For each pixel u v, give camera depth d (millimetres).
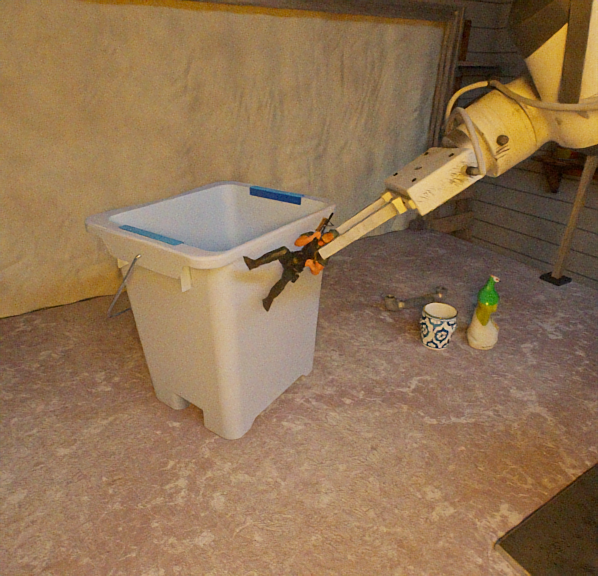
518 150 490
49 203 1011
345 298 1164
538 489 643
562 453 703
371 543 566
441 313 982
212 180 1206
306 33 1175
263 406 755
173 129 1090
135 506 609
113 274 1149
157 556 548
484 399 816
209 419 722
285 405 794
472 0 2216
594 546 554
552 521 584
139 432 732
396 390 835
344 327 1035
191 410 780
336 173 1415
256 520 593
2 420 752
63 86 940
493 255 1445
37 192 990
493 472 669
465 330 1029
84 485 638
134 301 703
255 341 670
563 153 2079
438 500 624
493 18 2336
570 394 831
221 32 1064
